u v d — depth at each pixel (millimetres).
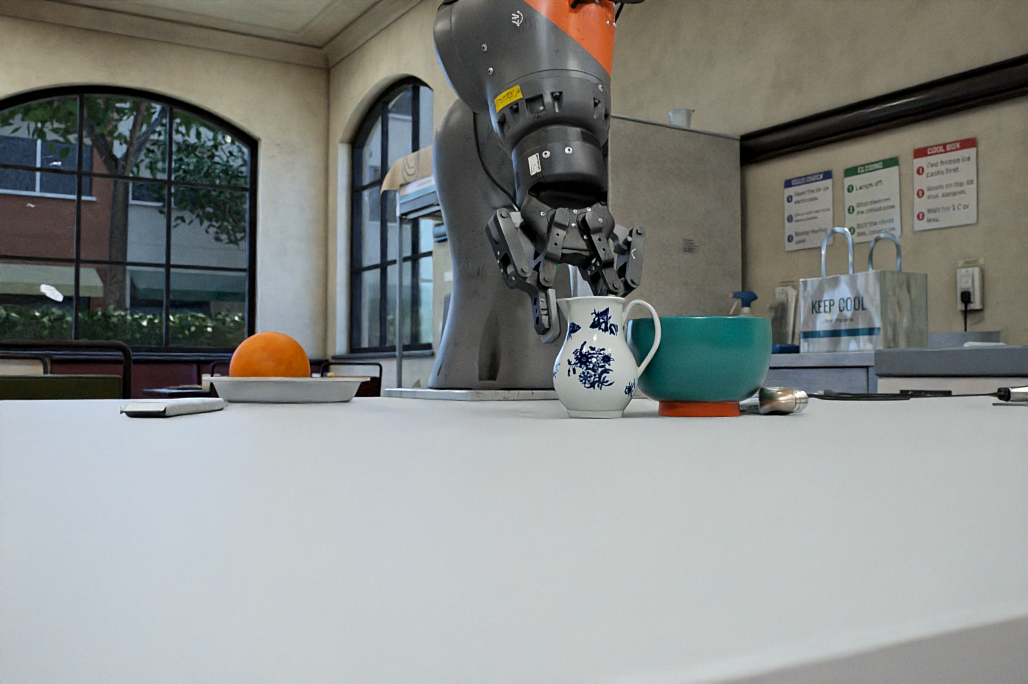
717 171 3414
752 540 183
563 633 117
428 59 5758
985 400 1215
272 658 106
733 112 3591
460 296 1354
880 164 3029
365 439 477
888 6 3014
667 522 206
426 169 4196
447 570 155
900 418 706
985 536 185
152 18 6392
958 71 2804
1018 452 387
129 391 2175
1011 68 2641
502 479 292
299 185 7007
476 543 180
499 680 98
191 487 269
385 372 6185
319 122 7104
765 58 3458
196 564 159
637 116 4072
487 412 838
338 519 210
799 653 110
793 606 130
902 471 313
